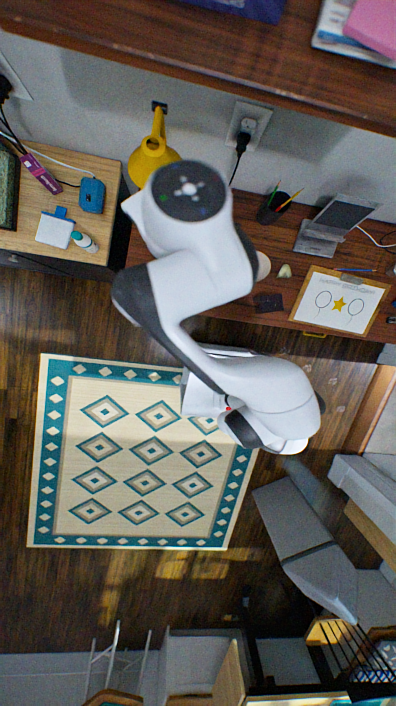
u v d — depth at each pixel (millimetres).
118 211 824
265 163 642
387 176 622
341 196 641
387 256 875
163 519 2010
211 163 675
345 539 2268
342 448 1989
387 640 1887
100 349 1605
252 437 445
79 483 1849
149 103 510
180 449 1853
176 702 1909
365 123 320
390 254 874
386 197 711
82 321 1549
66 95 521
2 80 491
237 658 1710
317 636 1880
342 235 799
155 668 2302
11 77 492
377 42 268
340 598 1216
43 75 481
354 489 1784
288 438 380
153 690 2174
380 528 1536
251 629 2095
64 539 1971
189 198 204
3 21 263
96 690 2127
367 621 1966
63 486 1843
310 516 1608
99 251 777
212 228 220
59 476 1818
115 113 550
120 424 1754
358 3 256
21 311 1501
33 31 268
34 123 621
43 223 729
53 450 1759
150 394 1715
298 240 820
